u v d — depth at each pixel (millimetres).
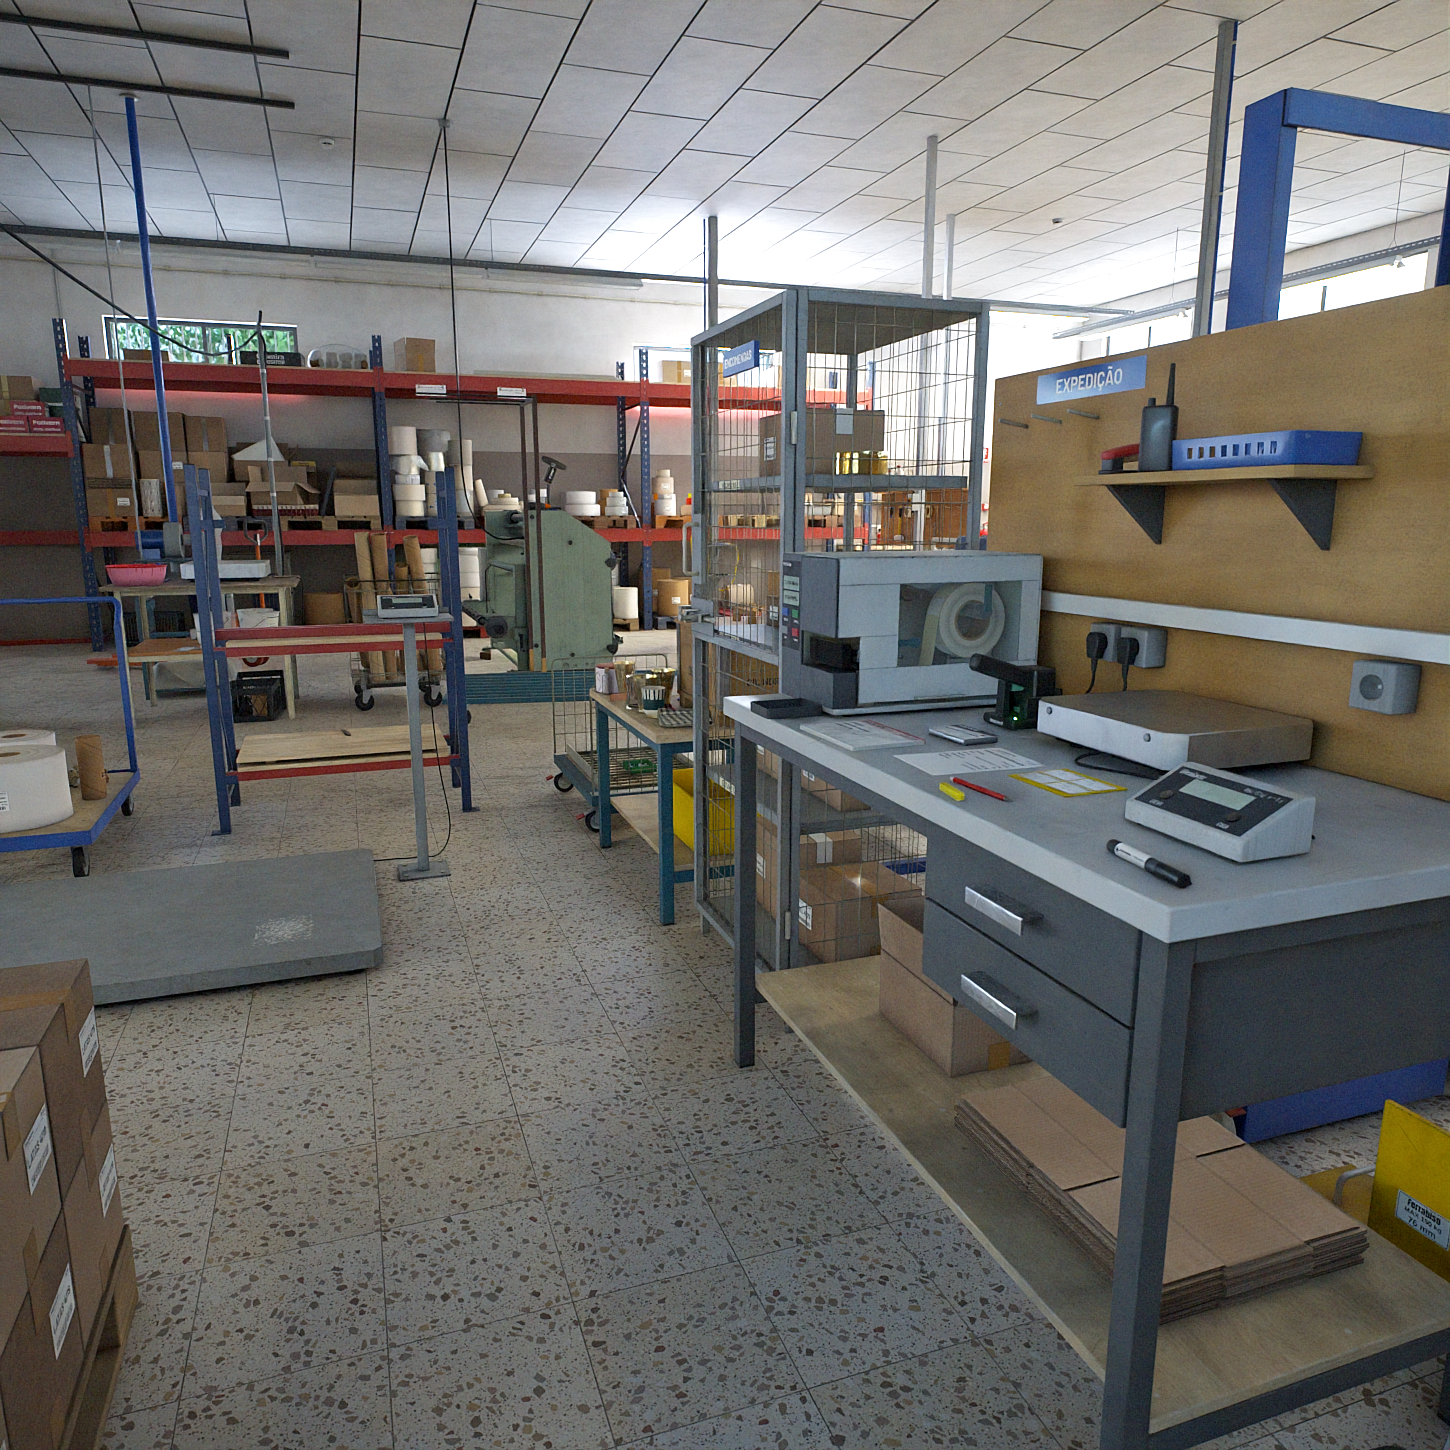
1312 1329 1432
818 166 8568
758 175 8794
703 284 10807
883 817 2704
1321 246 11037
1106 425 2129
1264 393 1764
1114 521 2127
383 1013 2816
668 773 3313
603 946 3250
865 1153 2196
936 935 1600
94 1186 1596
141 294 10830
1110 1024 1235
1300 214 9965
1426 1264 1684
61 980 1580
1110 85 6960
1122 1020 1215
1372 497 1593
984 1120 1835
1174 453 1764
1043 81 6894
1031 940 1371
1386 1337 1418
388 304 11619
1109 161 8462
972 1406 1574
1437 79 6864
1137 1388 1264
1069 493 2251
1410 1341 1437
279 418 11473
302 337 11398
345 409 11676
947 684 2203
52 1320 1353
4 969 1617
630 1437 1521
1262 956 1255
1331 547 1664
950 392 14112
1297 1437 1520
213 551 4597
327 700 7562
